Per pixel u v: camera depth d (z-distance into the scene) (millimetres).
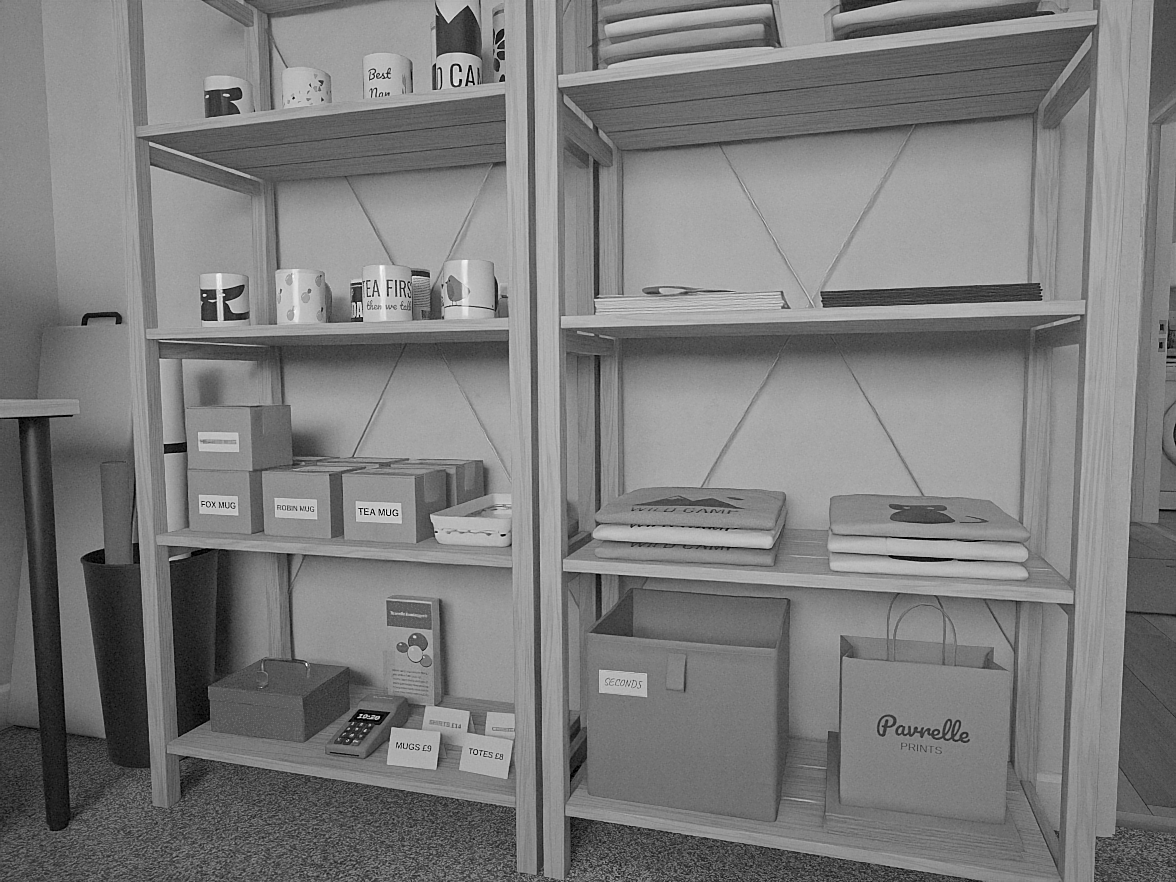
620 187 1541
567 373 1635
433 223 1694
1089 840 1067
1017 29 1022
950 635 1463
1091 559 1041
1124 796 1537
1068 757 1069
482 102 1261
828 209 1467
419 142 1472
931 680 1176
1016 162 1374
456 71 1309
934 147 1409
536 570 1282
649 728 1272
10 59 1878
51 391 1917
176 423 1684
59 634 1435
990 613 1441
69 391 1901
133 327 1456
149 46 1866
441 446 1729
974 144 1391
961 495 1440
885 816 1187
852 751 1209
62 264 1990
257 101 1730
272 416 1522
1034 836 1187
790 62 1110
